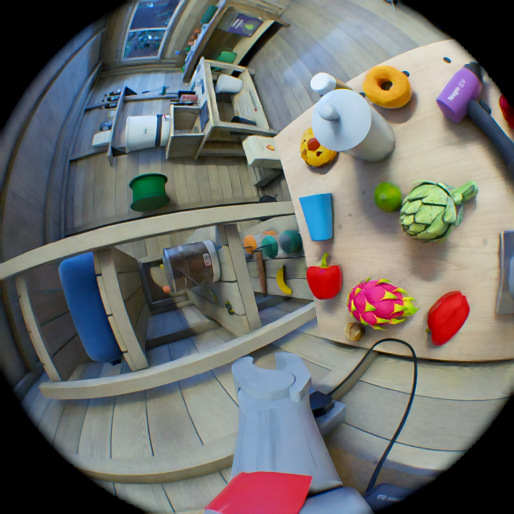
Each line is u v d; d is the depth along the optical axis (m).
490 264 0.124
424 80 0.117
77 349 0.427
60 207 0.920
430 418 0.115
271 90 1.520
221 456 0.152
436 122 0.148
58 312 0.382
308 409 0.110
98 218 1.197
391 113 0.213
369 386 0.289
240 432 0.089
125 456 0.107
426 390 0.186
